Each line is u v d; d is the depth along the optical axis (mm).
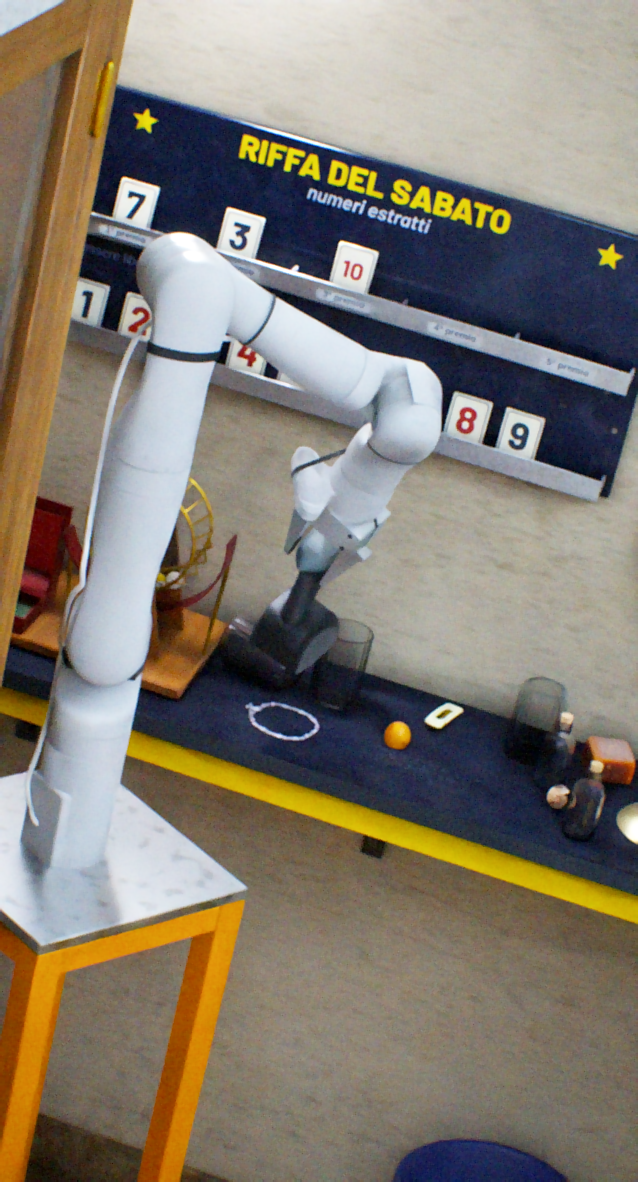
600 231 3650
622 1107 4114
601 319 3692
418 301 3750
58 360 2594
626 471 3769
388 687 3946
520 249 3687
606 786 3825
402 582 3912
